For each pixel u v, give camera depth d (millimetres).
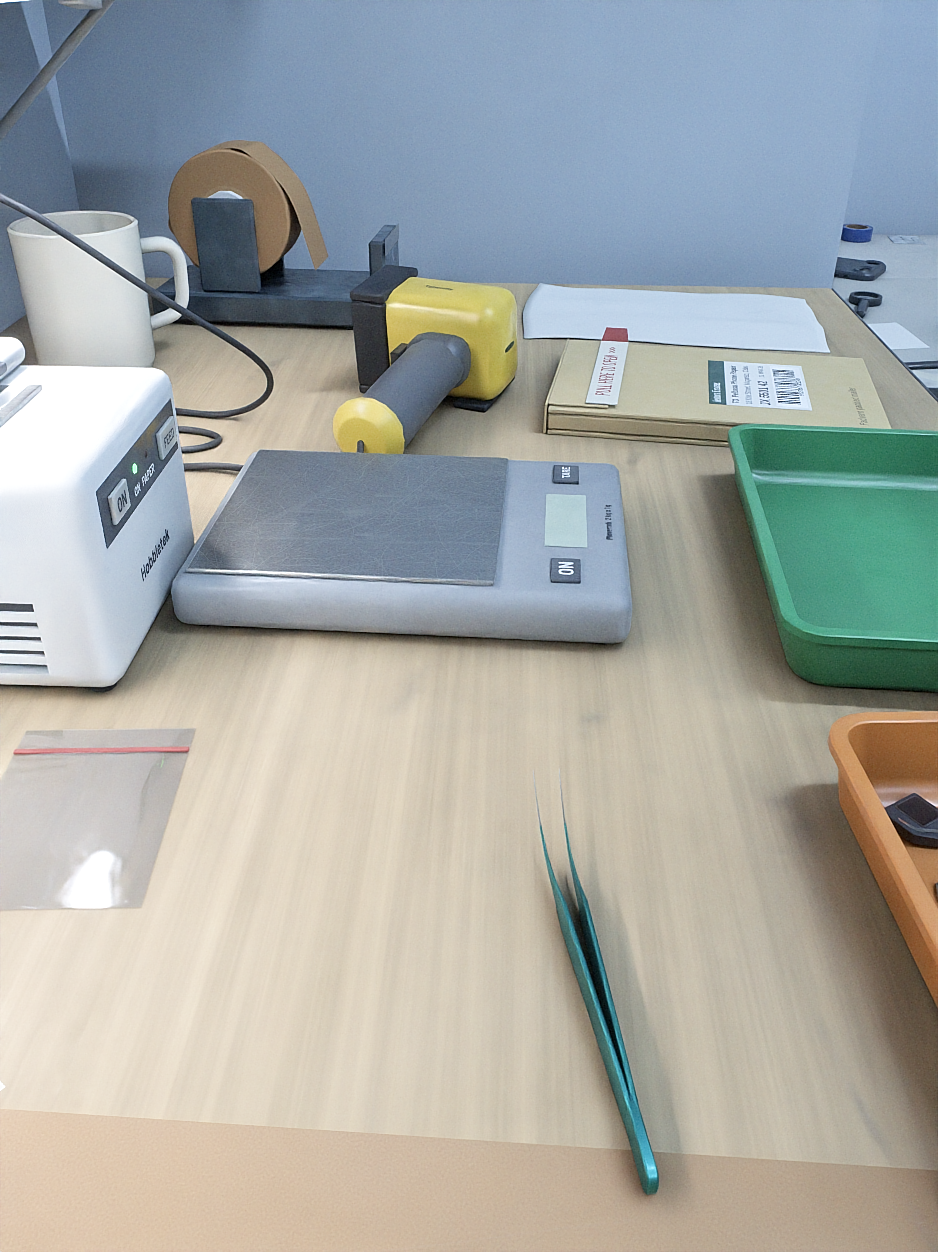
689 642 432
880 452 551
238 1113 255
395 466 511
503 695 401
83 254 642
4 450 365
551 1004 282
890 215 1621
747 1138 250
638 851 331
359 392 679
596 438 616
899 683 397
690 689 404
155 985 287
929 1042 273
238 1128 252
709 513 533
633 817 344
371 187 913
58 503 353
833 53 846
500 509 473
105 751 369
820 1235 231
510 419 640
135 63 870
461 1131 252
